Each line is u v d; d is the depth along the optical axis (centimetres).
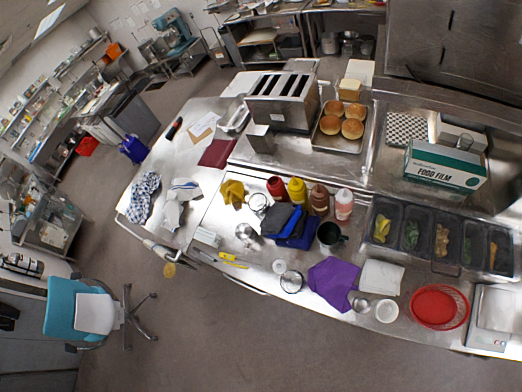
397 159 80.7
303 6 203.9
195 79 364.9
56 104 352.5
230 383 126.1
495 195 57.8
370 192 78.0
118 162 308.8
